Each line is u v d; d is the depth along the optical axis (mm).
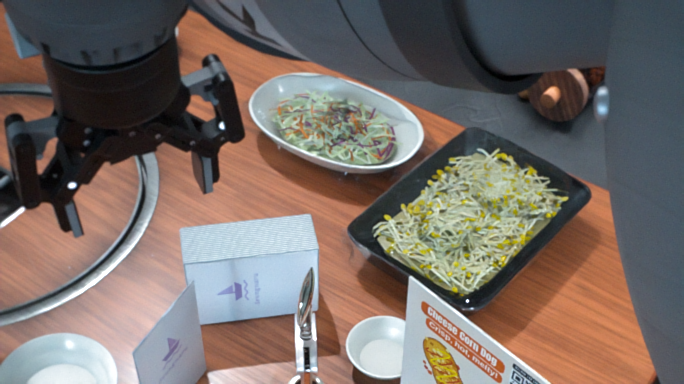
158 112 533
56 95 520
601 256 1037
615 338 970
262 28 276
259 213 1044
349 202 1062
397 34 241
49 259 989
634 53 136
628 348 964
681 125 126
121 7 439
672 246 134
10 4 444
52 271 979
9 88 1148
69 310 949
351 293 984
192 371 887
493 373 707
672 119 127
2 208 1079
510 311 983
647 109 133
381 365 924
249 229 904
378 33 247
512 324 973
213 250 886
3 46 1199
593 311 990
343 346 943
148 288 972
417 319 741
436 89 1631
